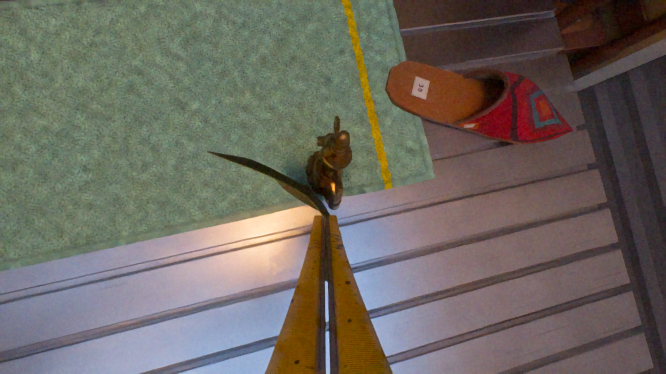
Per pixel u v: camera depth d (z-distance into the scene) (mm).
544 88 331
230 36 285
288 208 276
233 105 279
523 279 305
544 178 333
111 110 264
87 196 254
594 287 315
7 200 246
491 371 290
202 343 258
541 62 334
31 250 244
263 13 292
